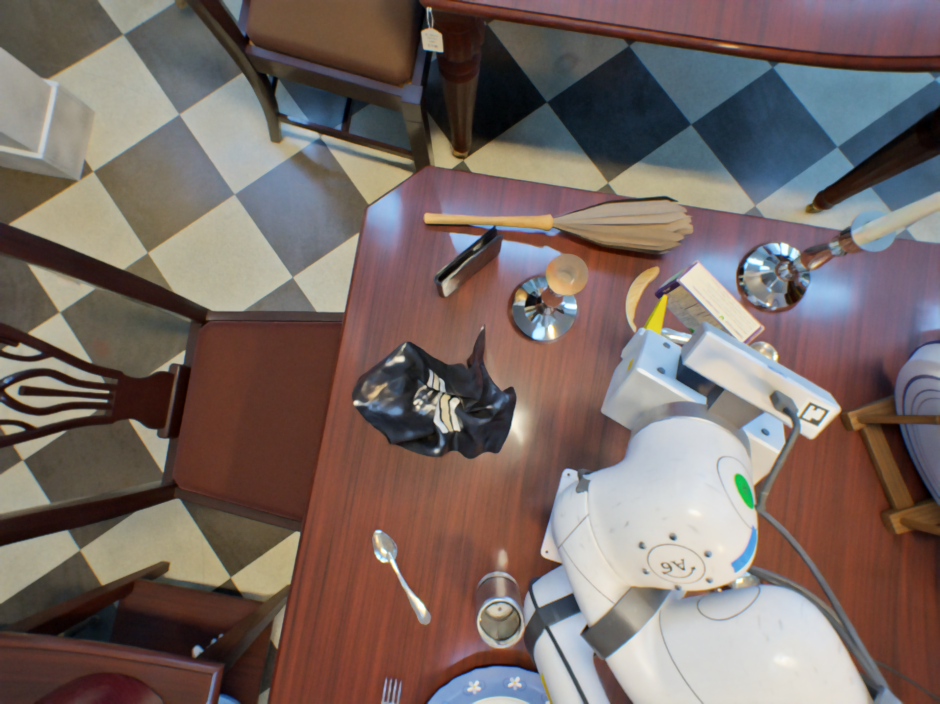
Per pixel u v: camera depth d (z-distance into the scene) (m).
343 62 1.189
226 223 1.641
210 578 1.546
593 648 0.347
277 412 1.105
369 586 0.800
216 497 1.108
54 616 1.122
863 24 0.868
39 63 1.695
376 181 1.647
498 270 0.841
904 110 1.642
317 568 0.804
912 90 1.647
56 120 1.550
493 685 0.765
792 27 0.870
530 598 0.548
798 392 0.329
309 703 0.786
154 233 1.642
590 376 0.824
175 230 1.642
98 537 1.561
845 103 1.648
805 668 0.285
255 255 1.631
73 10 1.709
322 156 1.656
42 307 1.626
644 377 0.391
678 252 0.840
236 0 1.707
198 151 1.664
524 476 0.812
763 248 0.824
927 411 0.699
